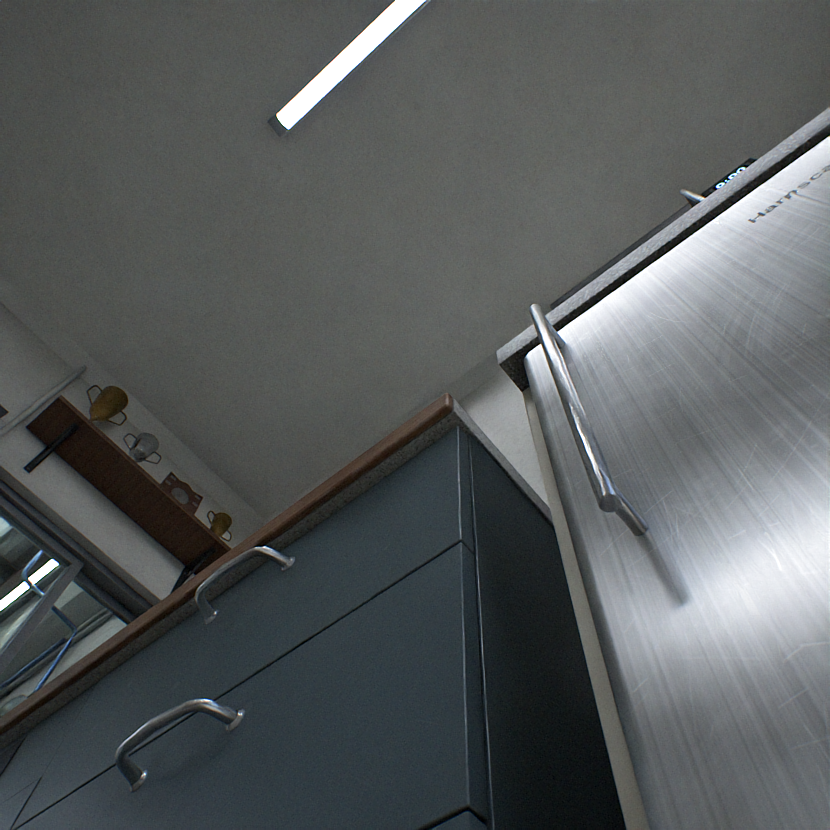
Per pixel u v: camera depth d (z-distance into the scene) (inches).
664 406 18.34
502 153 90.08
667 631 12.71
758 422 15.36
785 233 21.01
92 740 31.95
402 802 16.01
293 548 33.24
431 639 20.08
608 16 83.33
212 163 91.78
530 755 18.02
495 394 94.82
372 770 17.53
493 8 83.38
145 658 35.61
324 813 17.52
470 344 100.96
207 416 107.19
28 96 89.13
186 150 91.21
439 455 29.86
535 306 25.84
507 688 19.25
